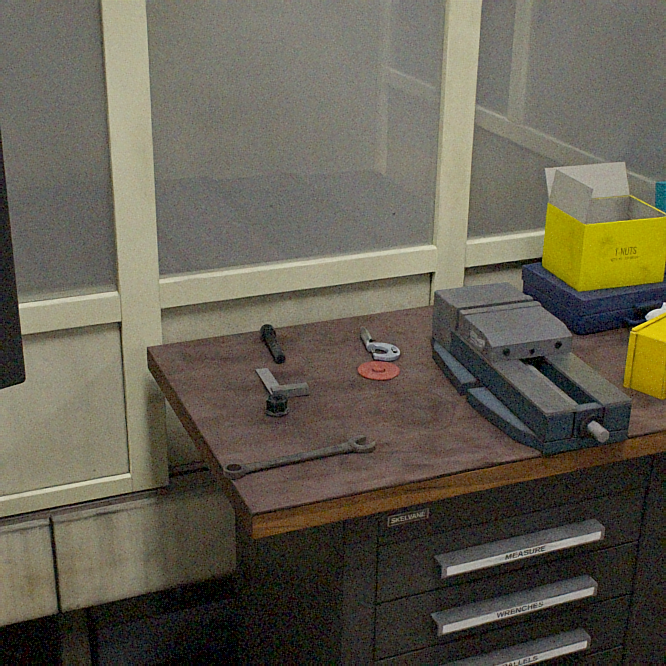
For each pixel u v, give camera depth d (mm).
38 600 2280
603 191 2334
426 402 1948
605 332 2234
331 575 1821
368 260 2350
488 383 1941
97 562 2299
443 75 2268
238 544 2330
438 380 2027
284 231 2763
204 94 4028
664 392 1965
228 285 2250
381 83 4232
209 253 2582
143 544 2324
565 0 3903
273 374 2039
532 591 1938
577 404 1832
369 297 2402
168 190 3024
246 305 2299
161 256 2530
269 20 4017
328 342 2170
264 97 4117
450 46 2237
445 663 1936
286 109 4166
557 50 3878
